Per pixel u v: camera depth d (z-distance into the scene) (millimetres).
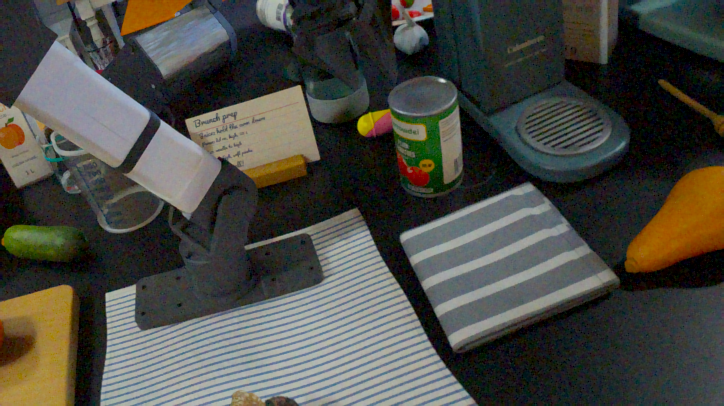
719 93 441
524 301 366
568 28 594
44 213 839
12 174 925
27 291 686
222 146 696
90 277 665
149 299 577
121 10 5325
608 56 565
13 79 370
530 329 357
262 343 480
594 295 341
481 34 530
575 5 570
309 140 671
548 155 471
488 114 571
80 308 622
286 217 620
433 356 384
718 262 316
